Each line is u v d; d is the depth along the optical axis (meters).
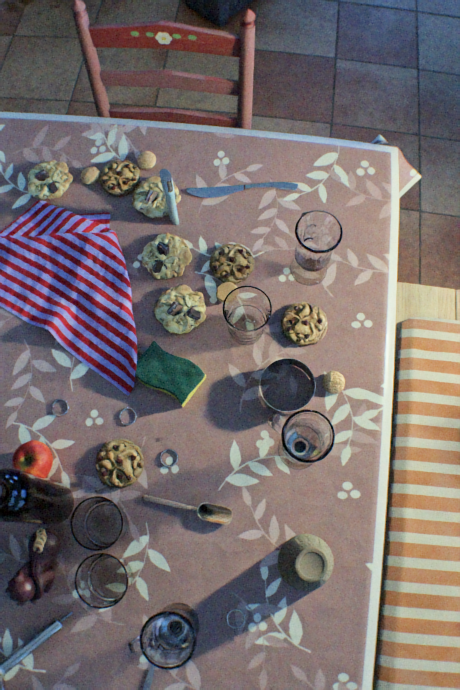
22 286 1.060
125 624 0.890
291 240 1.092
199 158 1.143
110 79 1.273
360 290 1.058
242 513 0.944
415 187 1.994
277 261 1.079
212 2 2.103
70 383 1.008
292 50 2.181
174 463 0.965
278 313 1.048
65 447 0.975
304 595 0.904
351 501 0.945
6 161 1.146
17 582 0.825
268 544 0.929
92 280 1.048
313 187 1.126
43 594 0.902
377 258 1.075
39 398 1.000
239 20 2.230
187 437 0.981
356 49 2.186
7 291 1.059
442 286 1.881
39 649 0.876
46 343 1.030
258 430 0.985
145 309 1.050
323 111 2.090
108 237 1.059
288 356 1.024
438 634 1.113
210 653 0.878
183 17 2.236
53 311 1.034
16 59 2.175
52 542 0.887
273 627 0.890
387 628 1.131
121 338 1.020
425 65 2.166
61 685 0.860
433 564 1.155
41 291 1.056
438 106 2.104
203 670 0.870
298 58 2.169
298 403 0.999
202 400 1.000
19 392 1.003
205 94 2.112
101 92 1.306
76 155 1.148
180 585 0.909
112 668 0.869
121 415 0.992
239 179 1.131
